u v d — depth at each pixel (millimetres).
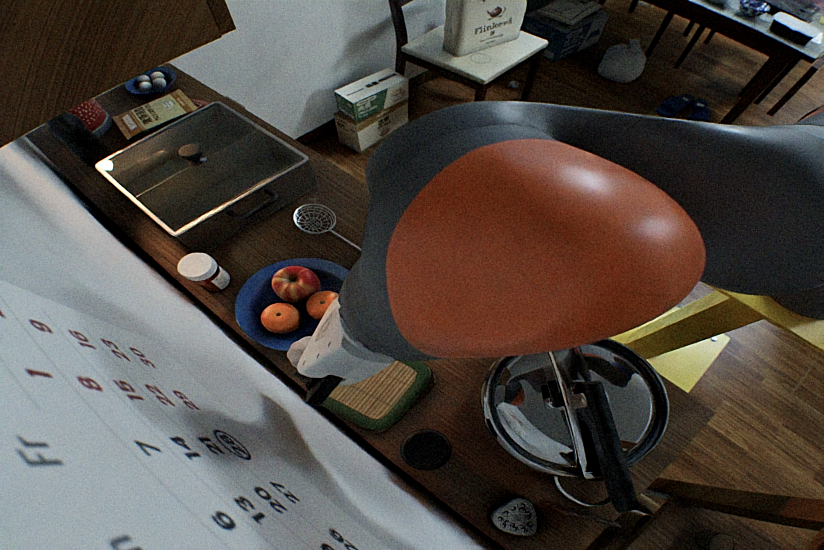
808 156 216
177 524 123
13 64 306
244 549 137
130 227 868
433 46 1722
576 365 576
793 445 1453
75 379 161
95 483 112
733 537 661
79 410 142
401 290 204
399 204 196
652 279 157
